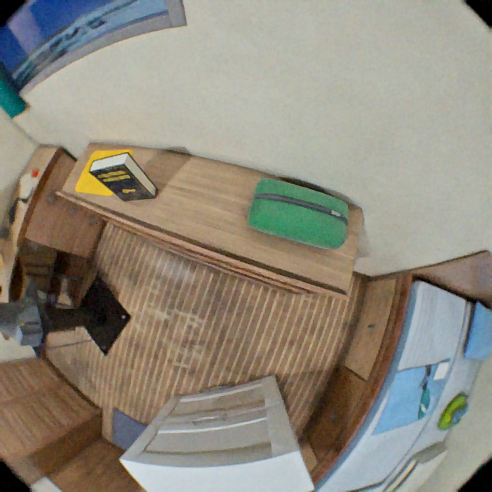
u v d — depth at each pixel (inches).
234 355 46.01
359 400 28.87
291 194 16.97
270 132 15.87
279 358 45.57
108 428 37.40
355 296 48.75
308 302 48.87
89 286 50.36
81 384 41.58
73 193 22.86
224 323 48.06
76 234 42.51
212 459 16.52
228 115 15.25
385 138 11.08
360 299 48.49
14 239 23.27
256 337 47.08
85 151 24.90
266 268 19.83
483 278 16.91
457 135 6.45
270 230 18.04
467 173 8.11
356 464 18.57
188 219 21.20
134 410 40.73
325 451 25.72
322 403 41.49
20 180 25.05
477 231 11.89
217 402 36.51
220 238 20.63
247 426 24.81
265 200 17.26
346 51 6.42
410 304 29.23
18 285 26.16
